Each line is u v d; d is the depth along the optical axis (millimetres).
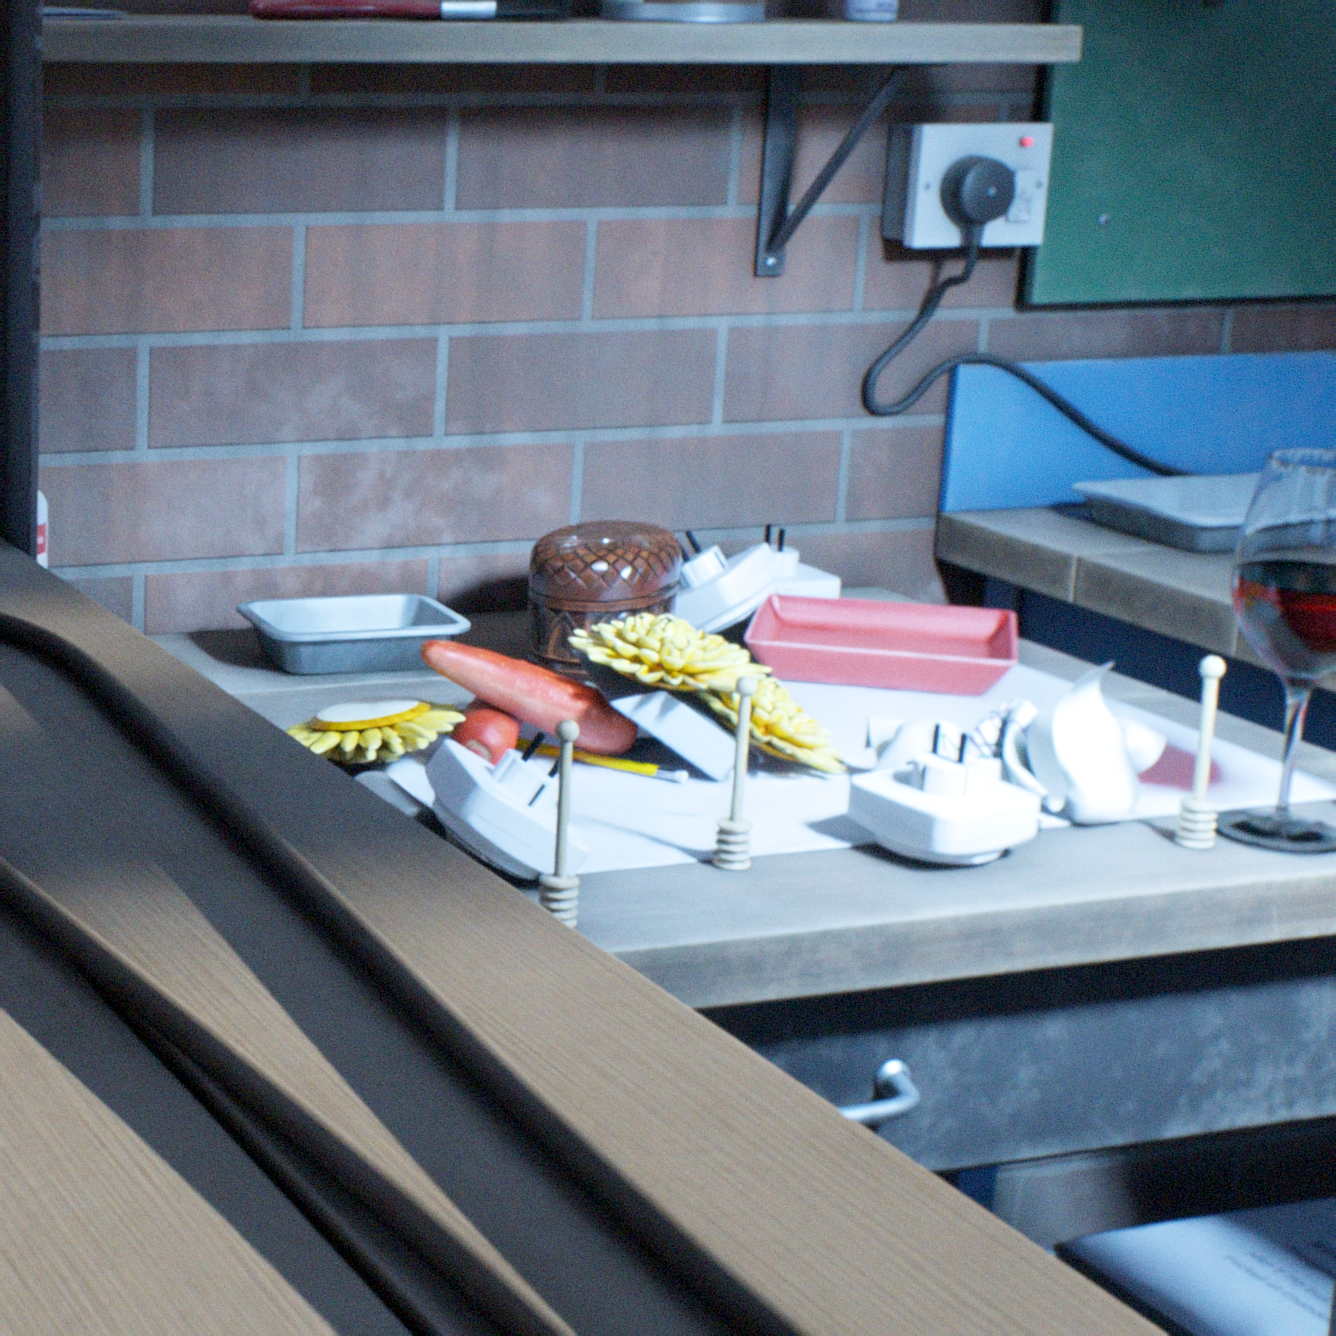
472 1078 590
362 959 655
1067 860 1545
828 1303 497
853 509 2211
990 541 2170
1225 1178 2503
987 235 2131
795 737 1680
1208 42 2174
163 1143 562
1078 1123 1558
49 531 2001
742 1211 534
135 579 2031
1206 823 1566
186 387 2008
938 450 2223
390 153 2015
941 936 1460
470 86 2022
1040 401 2226
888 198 2144
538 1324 471
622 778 1684
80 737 855
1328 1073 1608
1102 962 1536
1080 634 2132
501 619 2101
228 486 2037
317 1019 629
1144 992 1550
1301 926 1536
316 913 688
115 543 2019
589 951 674
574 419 2113
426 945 677
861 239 2155
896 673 1882
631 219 2088
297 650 1912
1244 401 2289
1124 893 1493
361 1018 630
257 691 1888
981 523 2183
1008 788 1550
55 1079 593
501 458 2102
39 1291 498
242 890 716
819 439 2186
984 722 1622
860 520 2215
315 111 1989
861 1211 535
